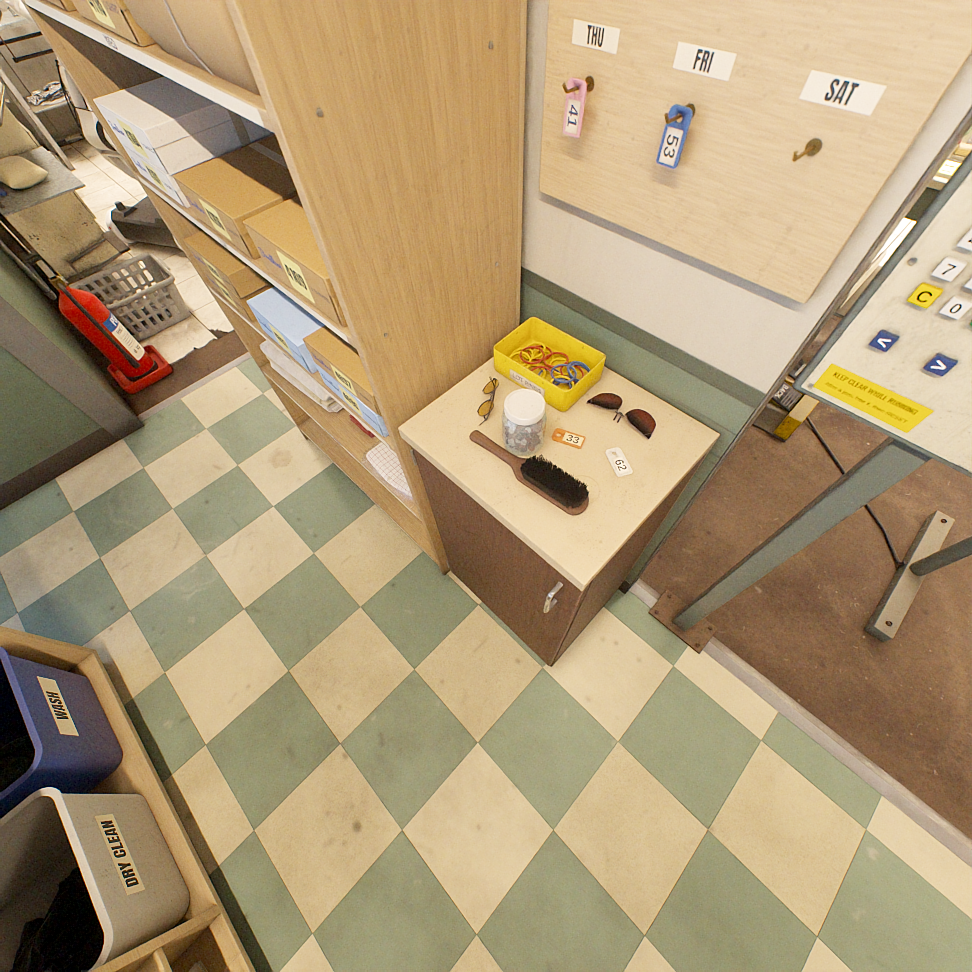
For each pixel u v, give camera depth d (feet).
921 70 1.270
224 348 7.724
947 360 1.694
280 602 5.286
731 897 3.768
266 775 4.371
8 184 6.597
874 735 4.337
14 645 4.053
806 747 4.306
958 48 1.204
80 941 3.482
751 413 2.446
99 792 4.075
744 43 1.495
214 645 5.054
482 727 4.511
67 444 6.256
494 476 2.579
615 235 2.350
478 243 2.517
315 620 5.156
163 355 7.689
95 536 5.863
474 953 3.654
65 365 5.695
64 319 8.340
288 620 5.169
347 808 4.204
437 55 1.756
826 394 2.118
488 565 3.606
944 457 1.930
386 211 1.995
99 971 2.566
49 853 3.681
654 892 3.804
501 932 3.713
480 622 5.065
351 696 4.714
